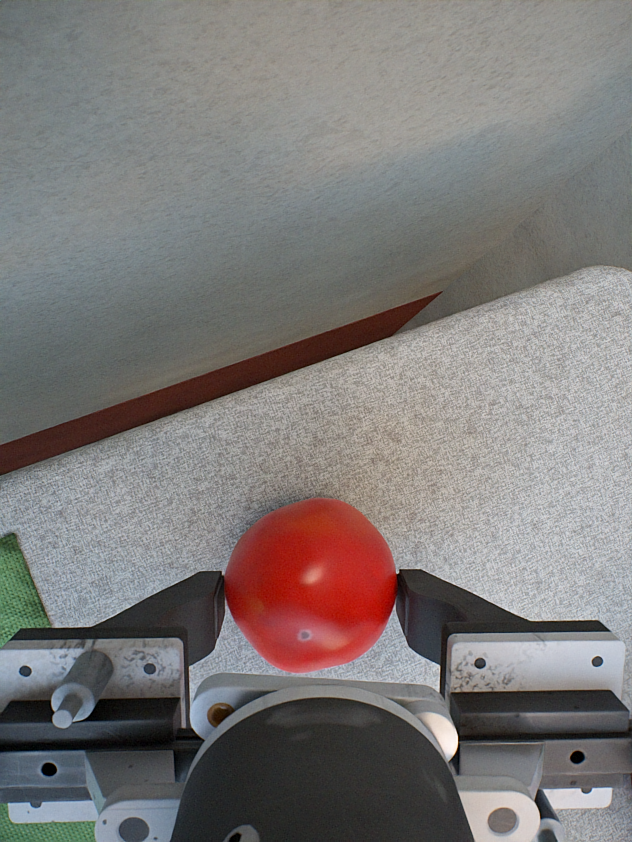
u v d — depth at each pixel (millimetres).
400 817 81
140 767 119
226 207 325
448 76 276
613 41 304
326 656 181
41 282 332
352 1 203
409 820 82
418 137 329
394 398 254
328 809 80
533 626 141
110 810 107
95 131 220
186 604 177
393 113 291
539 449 262
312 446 247
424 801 87
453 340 260
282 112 254
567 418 265
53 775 124
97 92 201
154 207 295
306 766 88
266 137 269
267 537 188
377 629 187
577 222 546
